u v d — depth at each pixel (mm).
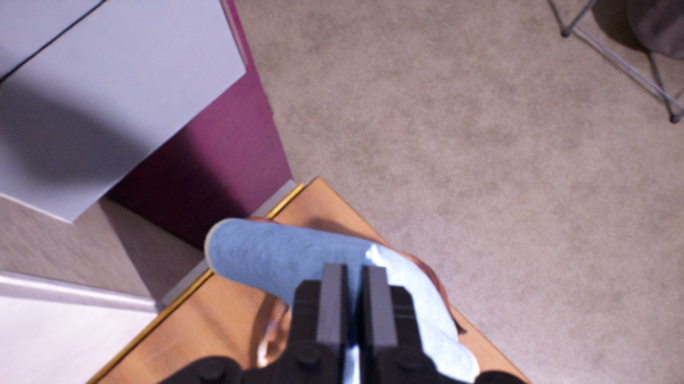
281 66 1620
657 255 1455
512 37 1642
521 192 1506
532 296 1427
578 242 1466
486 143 1547
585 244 1464
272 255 198
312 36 1648
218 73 520
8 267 316
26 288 319
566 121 1565
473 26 1654
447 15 1665
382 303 125
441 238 1471
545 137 1551
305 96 1592
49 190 454
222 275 257
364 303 126
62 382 456
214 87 533
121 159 502
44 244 401
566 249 1461
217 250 249
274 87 1601
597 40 1567
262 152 1140
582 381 1367
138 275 572
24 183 423
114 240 611
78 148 442
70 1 331
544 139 1550
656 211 1489
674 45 1432
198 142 888
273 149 1177
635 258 1453
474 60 1621
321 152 1543
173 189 947
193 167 943
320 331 113
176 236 1146
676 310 1414
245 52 793
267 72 1614
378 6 1676
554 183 1513
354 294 133
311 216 547
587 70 1610
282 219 547
